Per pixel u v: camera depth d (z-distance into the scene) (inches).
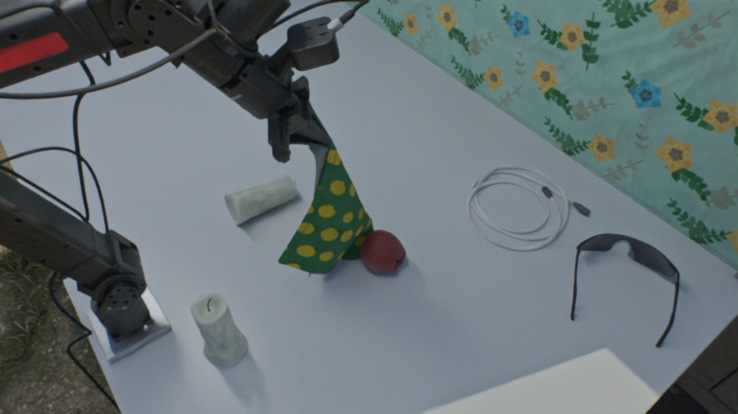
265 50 48.46
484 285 31.59
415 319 29.91
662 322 30.17
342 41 49.84
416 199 36.23
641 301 31.09
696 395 51.08
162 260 32.25
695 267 32.87
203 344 28.56
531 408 26.63
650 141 33.67
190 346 28.47
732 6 26.59
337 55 19.94
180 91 43.92
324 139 23.96
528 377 27.74
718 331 29.86
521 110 41.55
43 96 14.26
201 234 33.70
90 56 17.17
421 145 40.04
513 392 27.17
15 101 42.48
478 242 33.80
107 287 24.85
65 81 44.47
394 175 37.77
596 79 34.83
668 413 55.35
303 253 28.73
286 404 26.47
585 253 33.41
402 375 27.65
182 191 36.20
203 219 34.55
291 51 19.45
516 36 38.63
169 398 26.53
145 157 38.41
